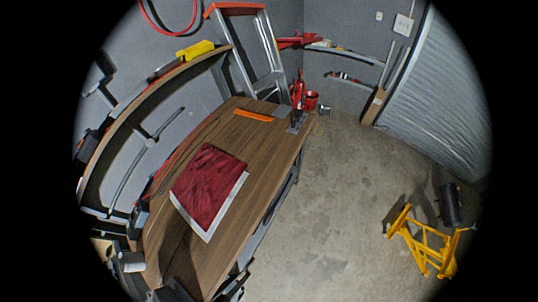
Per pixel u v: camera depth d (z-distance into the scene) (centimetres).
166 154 37.9
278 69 67.0
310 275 61.2
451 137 59.2
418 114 85.0
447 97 42.7
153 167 32.5
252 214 24.5
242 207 25.5
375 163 111.6
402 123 108.8
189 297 9.4
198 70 36.7
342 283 52.4
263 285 57.4
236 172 30.3
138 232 16.5
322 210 92.0
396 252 55.5
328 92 150.5
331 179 107.2
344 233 78.2
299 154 68.7
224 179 29.3
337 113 161.0
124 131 17.6
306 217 90.0
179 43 22.4
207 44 25.6
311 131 142.7
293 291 53.5
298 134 36.9
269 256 72.8
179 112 36.6
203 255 18.1
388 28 46.1
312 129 144.5
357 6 44.5
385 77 88.9
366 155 118.4
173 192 27.0
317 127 146.1
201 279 14.2
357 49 83.7
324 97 160.7
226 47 28.6
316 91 159.2
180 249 17.9
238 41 45.0
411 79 66.3
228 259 18.3
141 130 24.2
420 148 109.2
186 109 40.6
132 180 23.1
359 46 79.7
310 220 88.3
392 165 107.3
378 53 73.6
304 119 40.1
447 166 81.5
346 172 109.7
